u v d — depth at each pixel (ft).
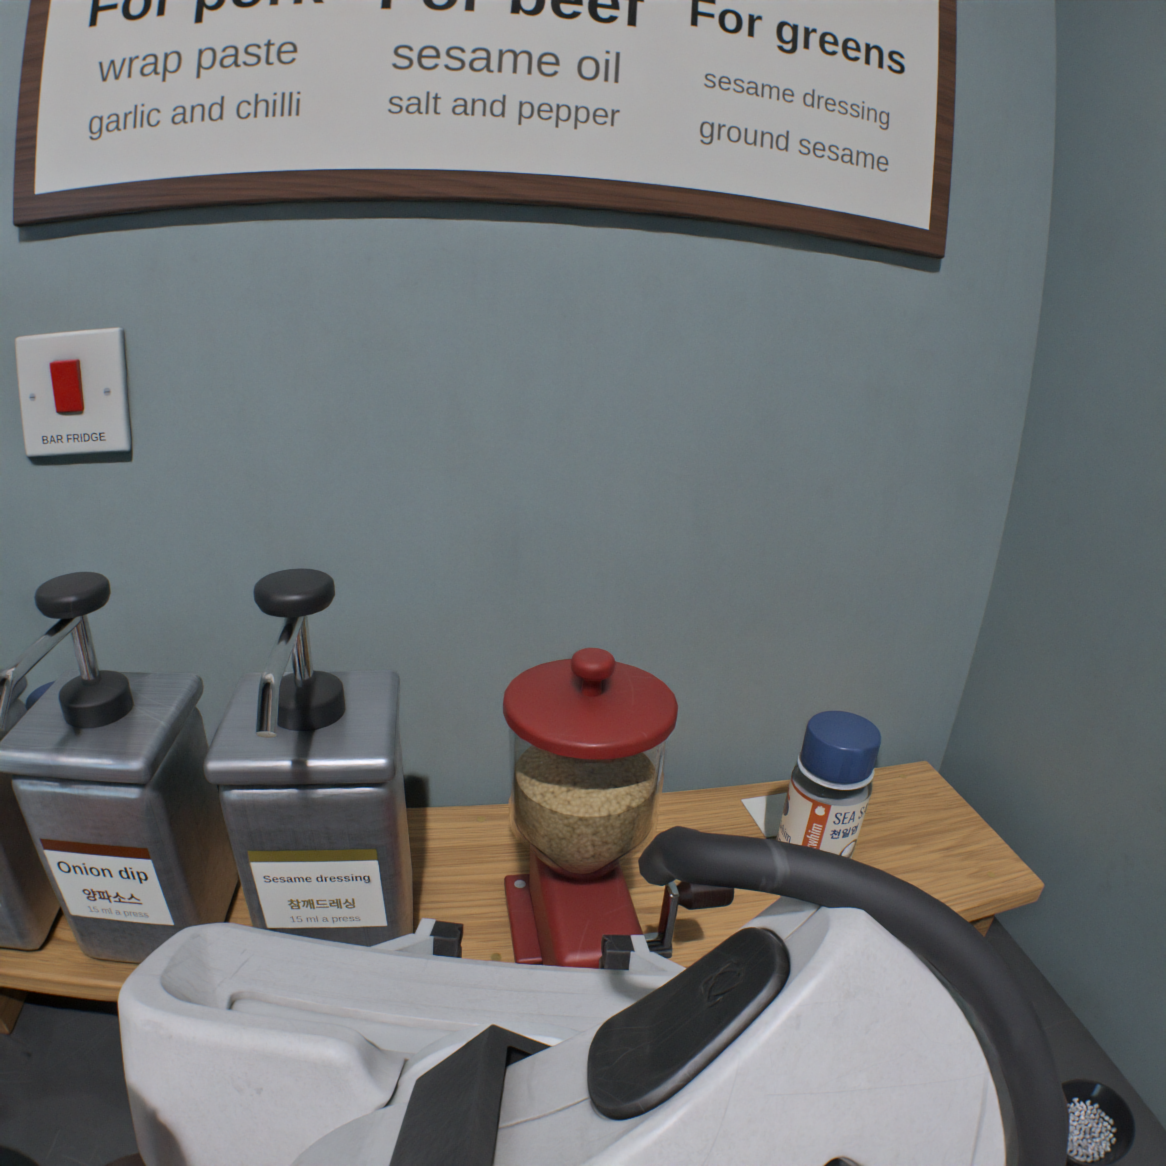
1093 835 1.596
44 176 1.196
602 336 1.606
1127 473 1.523
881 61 1.431
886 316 1.705
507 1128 0.250
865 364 1.740
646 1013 0.295
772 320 1.660
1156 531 1.440
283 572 1.186
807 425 1.770
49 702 1.159
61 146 1.182
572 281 1.550
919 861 1.683
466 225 1.466
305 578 1.167
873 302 1.686
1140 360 1.449
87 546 1.537
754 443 1.761
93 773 1.031
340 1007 0.495
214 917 1.290
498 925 1.469
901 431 1.824
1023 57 1.503
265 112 1.263
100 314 1.368
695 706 1.999
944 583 2.021
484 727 1.900
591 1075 0.264
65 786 1.047
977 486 1.929
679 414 1.702
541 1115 0.255
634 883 1.616
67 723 1.105
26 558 1.511
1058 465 1.763
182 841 1.177
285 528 1.622
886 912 0.269
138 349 1.414
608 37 1.331
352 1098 0.383
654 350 1.638
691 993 0.291
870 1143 0.231
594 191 1.452
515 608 1.798
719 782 2.114
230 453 1.538
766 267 1.612
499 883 1.592
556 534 1.751
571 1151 0.224
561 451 1.682
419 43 1.271
